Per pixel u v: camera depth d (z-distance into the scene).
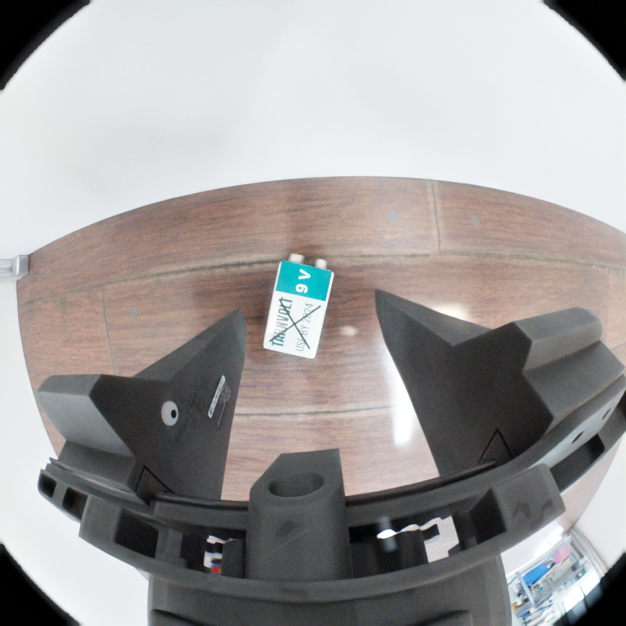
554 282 0.151
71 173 0.068
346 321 0.153
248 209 0.144
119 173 0.089
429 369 0.071
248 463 0.165
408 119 0.078
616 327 0.157
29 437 0.134
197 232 0.146
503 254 0.148
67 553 0.093
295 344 0.136
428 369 0.072
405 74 0.051
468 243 0.148
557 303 0.153
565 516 0.202
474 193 0.143
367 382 0.158
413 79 0.053
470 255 0.148
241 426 0.161
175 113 0.061
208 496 0.066
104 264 0.147
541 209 0.143
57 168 0.058
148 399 0.051
